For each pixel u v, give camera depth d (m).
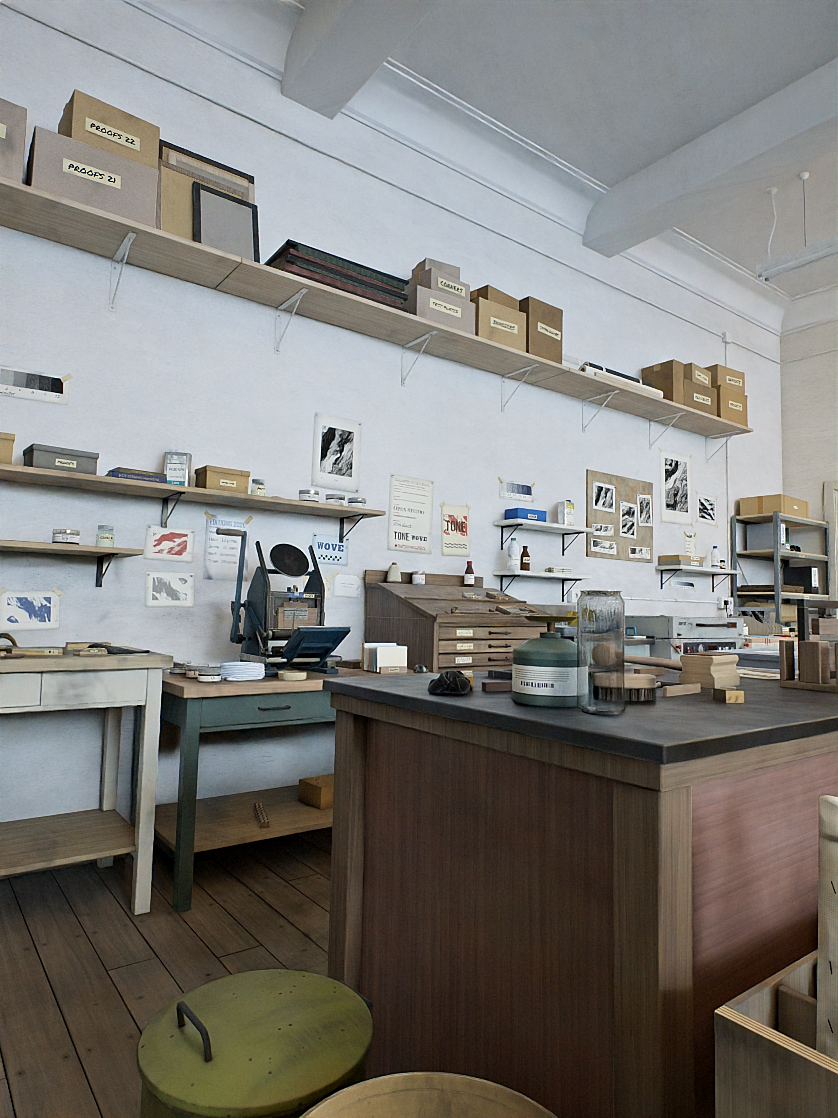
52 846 2.332
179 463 2.972
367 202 3.782
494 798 1.030
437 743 1.145
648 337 5.277
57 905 2.386
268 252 3.411
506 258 4.404
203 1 3.212
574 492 4.676
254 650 2.906
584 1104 0.866
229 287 3.205
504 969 0.990
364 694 1.234
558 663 1.026
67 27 2.910
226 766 3.151
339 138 3.695
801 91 3.696
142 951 2.086
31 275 2.780
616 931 0.808
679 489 5.413
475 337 3.759
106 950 2.087
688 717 0.957
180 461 2.973
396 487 3.796
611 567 4.869
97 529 2.878
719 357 5.875
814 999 0.705
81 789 2.791
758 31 3.412
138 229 2.725
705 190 4.205
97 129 2.670
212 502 3.136
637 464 5.112
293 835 3.172
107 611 2.884
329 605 3.512
